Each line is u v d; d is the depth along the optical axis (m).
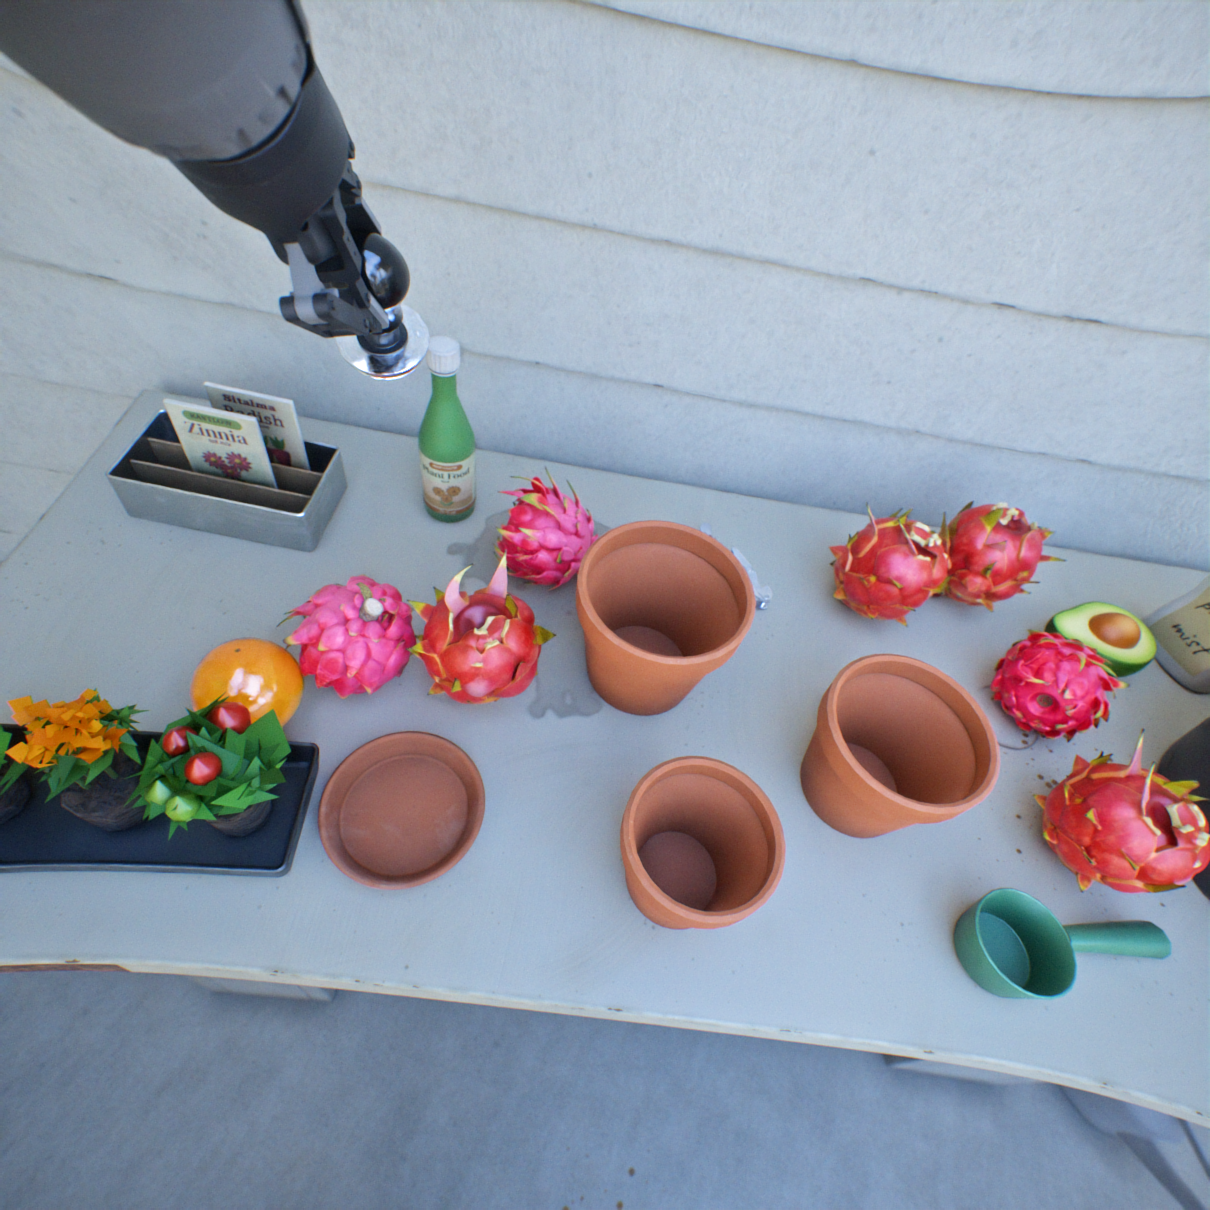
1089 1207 1.210
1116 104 0.574
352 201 0.431
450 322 0.746
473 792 0.586
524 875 0.571
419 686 0.653
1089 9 0.533
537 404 0.822
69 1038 1.123
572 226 0.665
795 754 0.672
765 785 0.649
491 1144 1.112
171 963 0.504
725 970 0.554
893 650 0.763
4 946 0.500
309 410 0.853
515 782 0.614
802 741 0.681
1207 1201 1.254
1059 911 0.624
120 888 0.525
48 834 0.536
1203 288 0.669
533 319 0.737
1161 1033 0.583
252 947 0.515
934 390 0.766
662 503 0.840
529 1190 1.090
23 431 0.922
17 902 0.514
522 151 0.615
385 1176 1.076
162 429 0.736
